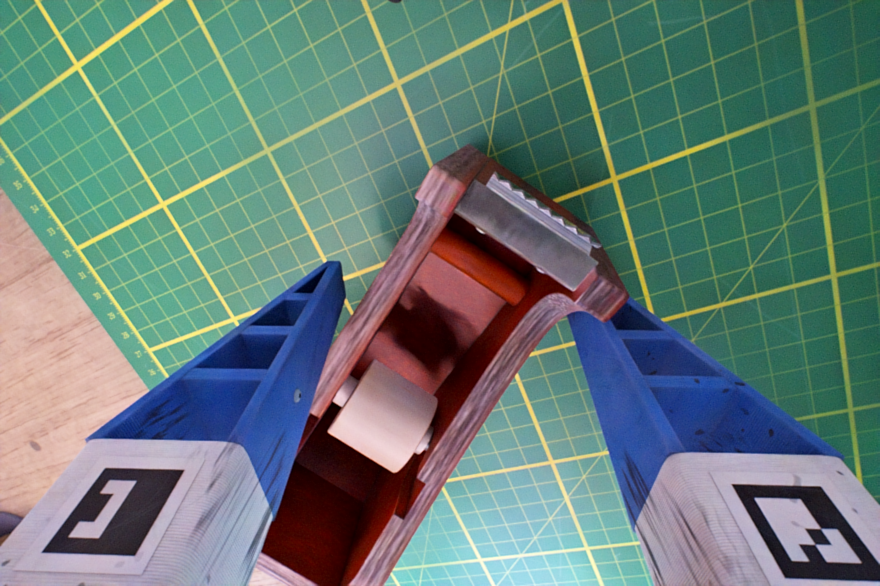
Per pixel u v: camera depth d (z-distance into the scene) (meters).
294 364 0.087
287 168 0.147
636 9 0.112
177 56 0.139
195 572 0.054
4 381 0.224
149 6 0.135
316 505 0.146
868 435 0.146
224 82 0.140
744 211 0.126
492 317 0.147
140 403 0.074
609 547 0.188
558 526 0.189
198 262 0.169
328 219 0.152
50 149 0.162
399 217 0.147
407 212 0.145
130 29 0.139
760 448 0.073
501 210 0.087
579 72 0.120
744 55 0.112
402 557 0.217
